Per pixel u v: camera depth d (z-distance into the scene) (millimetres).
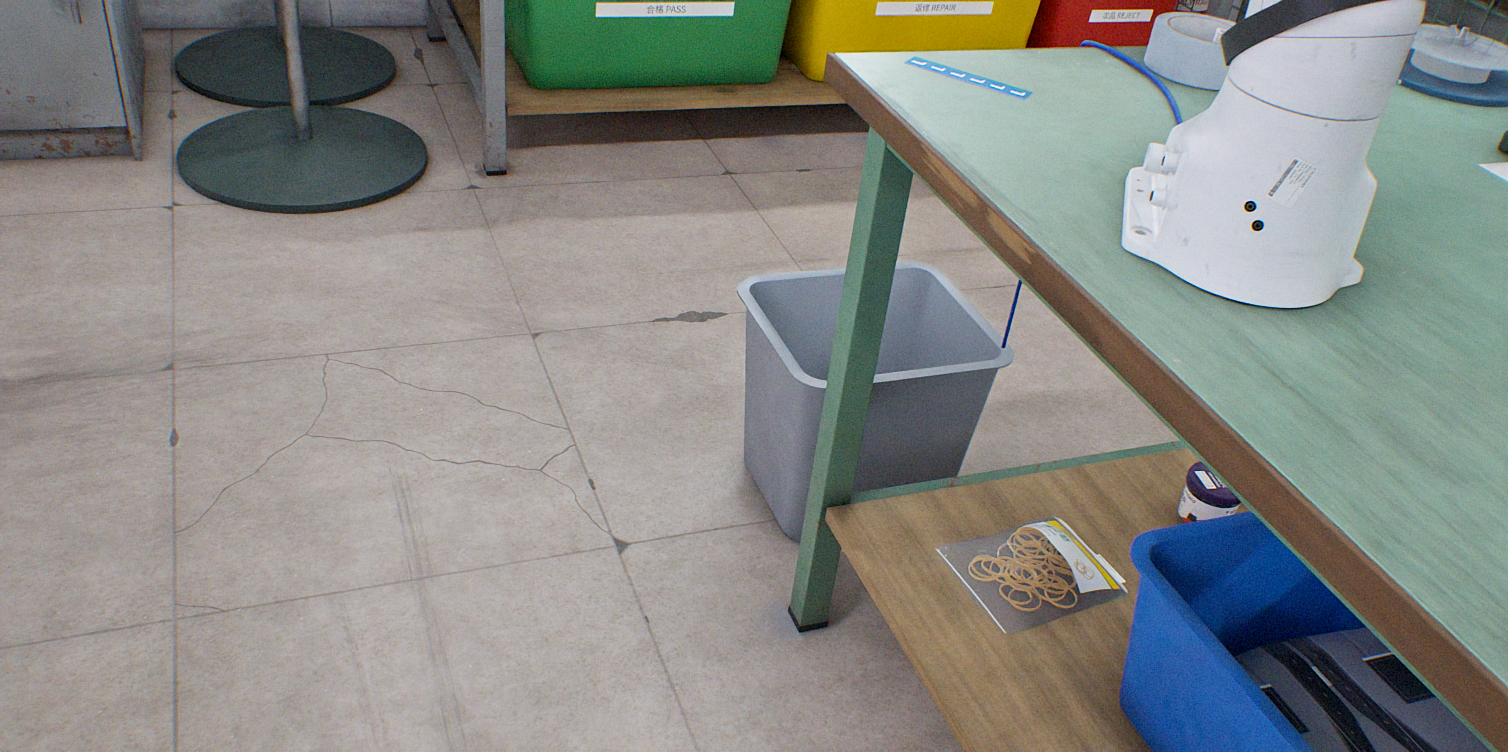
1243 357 857
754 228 2566
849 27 2803
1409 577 683
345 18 3181
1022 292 2482
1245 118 878
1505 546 717
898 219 1311
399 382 1990
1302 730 1181
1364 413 816
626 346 2153
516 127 2826
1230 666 1095
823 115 3102
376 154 2558
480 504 1777
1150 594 1204
